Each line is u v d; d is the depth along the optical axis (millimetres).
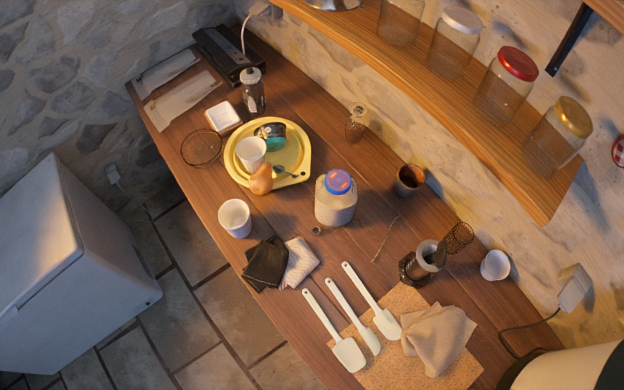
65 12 791
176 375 1465
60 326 1108
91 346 1445
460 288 830
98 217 1297
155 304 1639
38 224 928
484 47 527
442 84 518
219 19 1318
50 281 898
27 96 900
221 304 1649
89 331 1322
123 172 1622
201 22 1269
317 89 1157
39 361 1149
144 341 1539
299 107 1116
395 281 846
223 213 857
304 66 1175
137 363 1478
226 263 1755
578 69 373
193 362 1504
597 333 573
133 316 1542
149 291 1471
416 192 908
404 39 577
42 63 863
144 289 1422
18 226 923
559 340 731
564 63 392
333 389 721
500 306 798
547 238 641
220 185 979
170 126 1091
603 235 476
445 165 858
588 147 433
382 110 958
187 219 1869
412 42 573
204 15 1248
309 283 847
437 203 948
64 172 1119
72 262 935
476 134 469
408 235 904
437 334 746
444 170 874
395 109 903
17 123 935
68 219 944
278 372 1492
